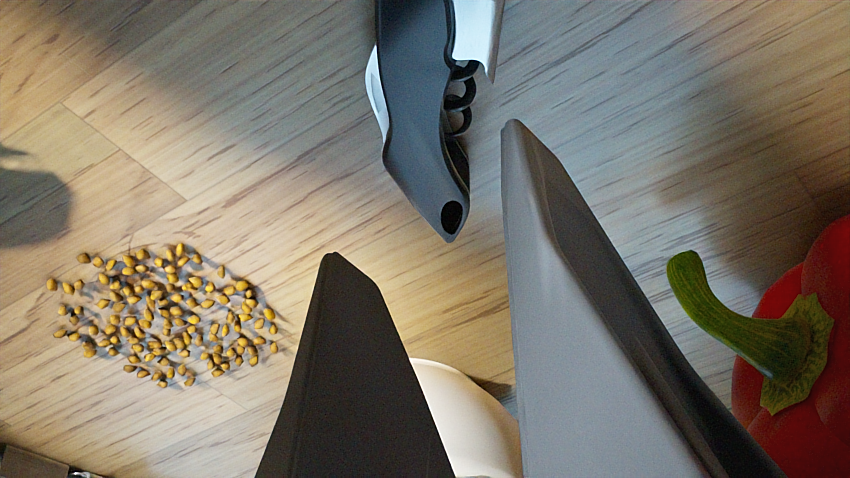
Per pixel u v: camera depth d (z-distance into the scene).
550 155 0.169
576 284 0.136
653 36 0.245
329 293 0.183
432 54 0.231
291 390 0.173
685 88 0.256
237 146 0.274
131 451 0.392
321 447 0.167
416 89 0.238
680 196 0.284
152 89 0.260
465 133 0.269
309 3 0.240
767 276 0.309
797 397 0.269
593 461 0.117
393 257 0.306
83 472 0.403
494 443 0.312
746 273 0.308
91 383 0.358
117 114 0.267
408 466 0.180
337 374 0.176
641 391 0.118
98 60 0.254
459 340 0.336
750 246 0.299
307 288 0.318
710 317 0.279
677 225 0.293
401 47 0.230
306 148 0.274
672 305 0.320
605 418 0.119
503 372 0.349
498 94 0.259
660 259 0.304
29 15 0.245
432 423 0.189
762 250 0.300
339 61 0.252
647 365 0.151
